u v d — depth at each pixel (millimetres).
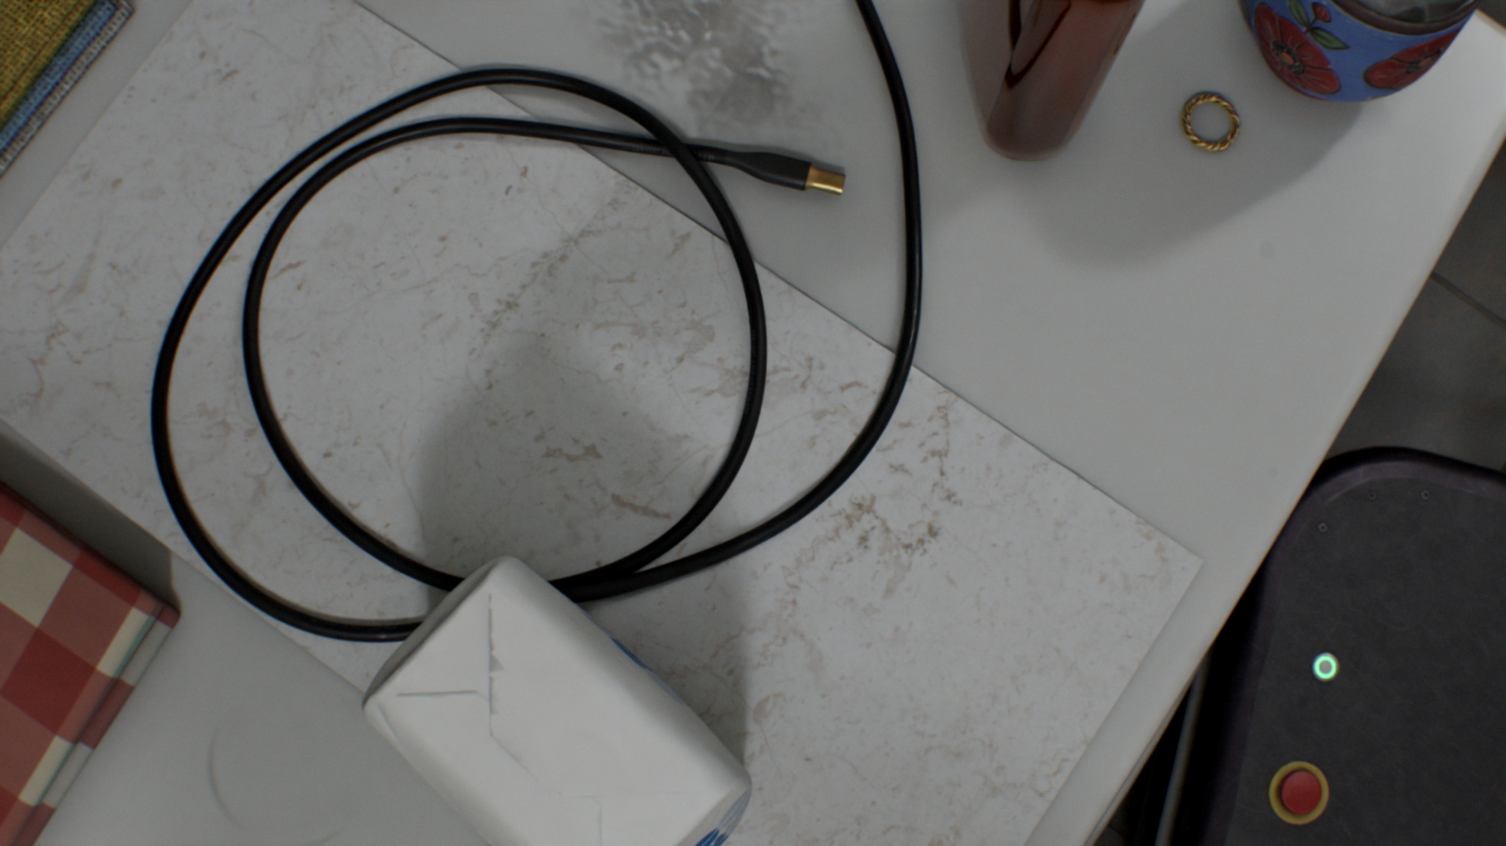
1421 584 1431
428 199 729
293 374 714
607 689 522
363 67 740
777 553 704
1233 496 715
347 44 742
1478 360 1751
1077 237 734
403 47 742
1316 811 1391
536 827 514
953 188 737
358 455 708
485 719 520
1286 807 1385
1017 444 714
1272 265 734
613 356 718
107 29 736
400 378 714
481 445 710
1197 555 710
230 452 707
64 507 704
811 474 710
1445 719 1409
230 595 699
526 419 712
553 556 702
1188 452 718
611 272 724
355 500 704
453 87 733
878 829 684
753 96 743
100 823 680
